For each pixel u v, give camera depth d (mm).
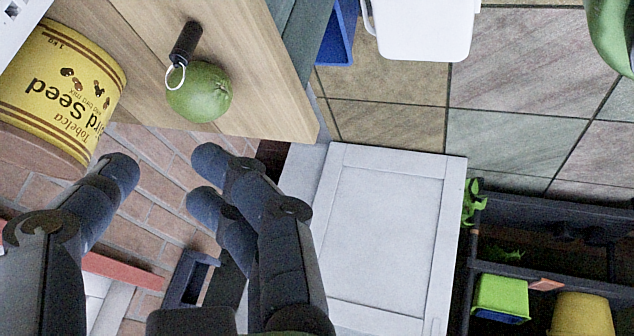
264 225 140
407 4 964
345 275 2079
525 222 2516
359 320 1949
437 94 1793
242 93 442
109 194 147
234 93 446
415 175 2243
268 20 355
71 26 404
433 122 2007
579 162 1990
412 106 1929
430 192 2182
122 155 168
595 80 1470
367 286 2029
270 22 359
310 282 110
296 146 2564
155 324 61
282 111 456
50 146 376
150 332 60
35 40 387
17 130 355
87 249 130
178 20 353
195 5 330
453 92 1751
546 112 1709
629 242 2643
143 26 374
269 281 111
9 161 464
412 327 1884
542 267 2704
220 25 346
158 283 1042
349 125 2247
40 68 381
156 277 1032
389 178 2272
